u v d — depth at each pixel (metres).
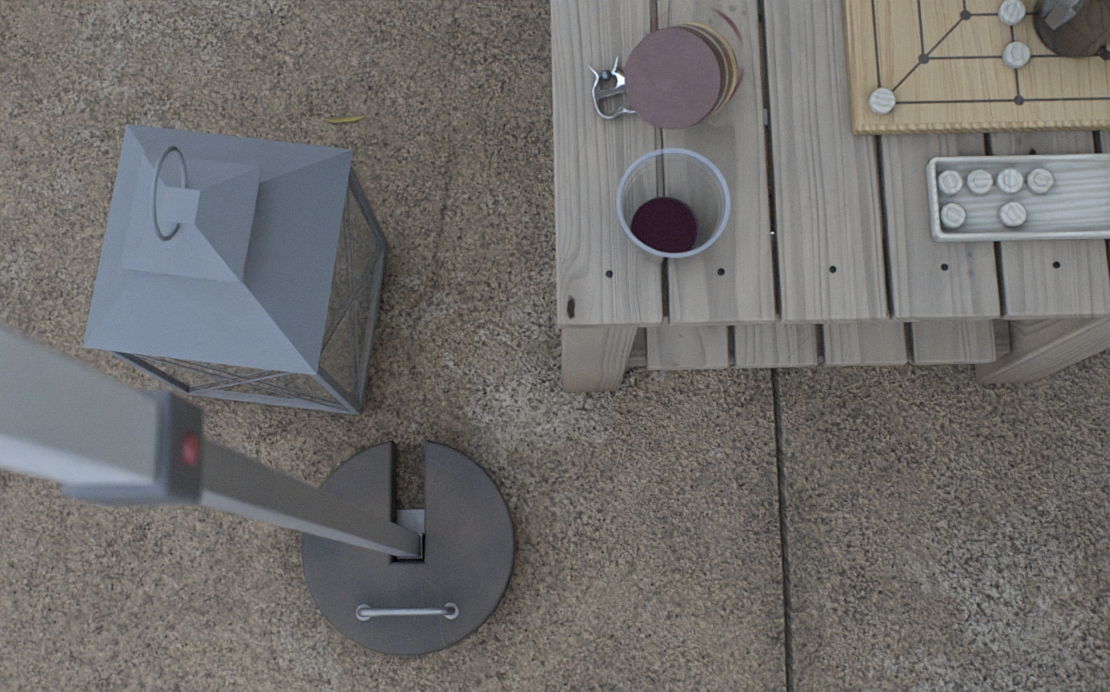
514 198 1.593
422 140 1.609
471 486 1.466
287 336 1.193
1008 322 1.426
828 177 1.136
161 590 1.497
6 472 1.526
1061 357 1.374
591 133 1.145
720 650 1.480
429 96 1.621
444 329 1.559
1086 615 1.486
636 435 1.531
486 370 1.549
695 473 1.522
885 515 1.511
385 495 1.464
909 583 1.494
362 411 1.531
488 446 1.530
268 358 1.209
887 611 1.488
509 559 1.449
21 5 1.650
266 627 1.487
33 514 1.515
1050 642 1.480
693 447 1.528
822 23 1.166
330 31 1.640
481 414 1.537
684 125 1.073
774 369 1.553
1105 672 1.473
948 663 1.475
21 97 1.624
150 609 1.492
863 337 1.404
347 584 1.444
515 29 1.640
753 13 1.168
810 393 1.541
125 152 1.253
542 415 1.537
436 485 1.466
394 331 1.559
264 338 1.195
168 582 1.498
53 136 1.613
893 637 1.482
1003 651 1.478
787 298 1.113
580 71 1.158
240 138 1.261
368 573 1.446
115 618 1.490
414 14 1.644
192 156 1.216
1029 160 1.123
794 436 1.530
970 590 1.492
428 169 1.601
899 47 1.143
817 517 1.510
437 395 1.542
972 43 1.144
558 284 1.117
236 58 1.633
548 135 1.610
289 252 1.200
